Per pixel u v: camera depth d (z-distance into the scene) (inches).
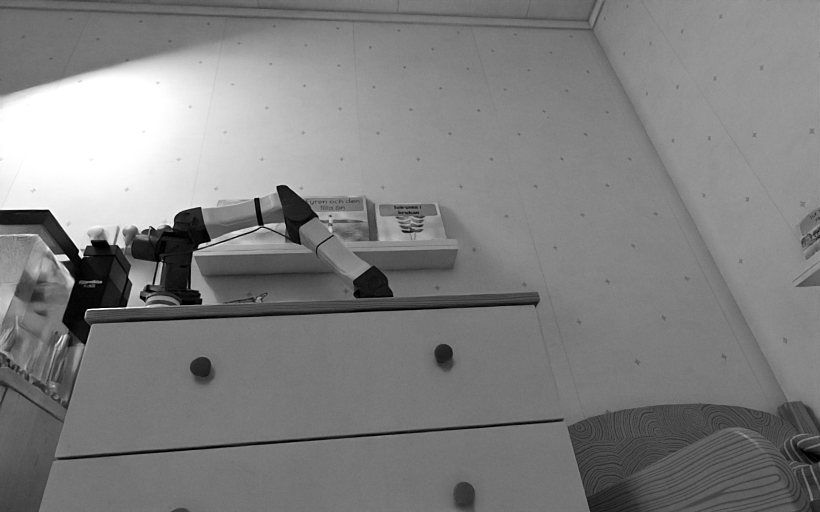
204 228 47.04
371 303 37.42
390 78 80.94
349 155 70.23
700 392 54.99
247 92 75.61
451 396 34.30
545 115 79.49
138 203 61.97
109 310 35.06
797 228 52.80
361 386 34.08
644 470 29.70
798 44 53.04
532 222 66.54
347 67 81.46
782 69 55.03
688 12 69.44
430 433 32.75
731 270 63.03
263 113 73.35
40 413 37.65
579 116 80.19
